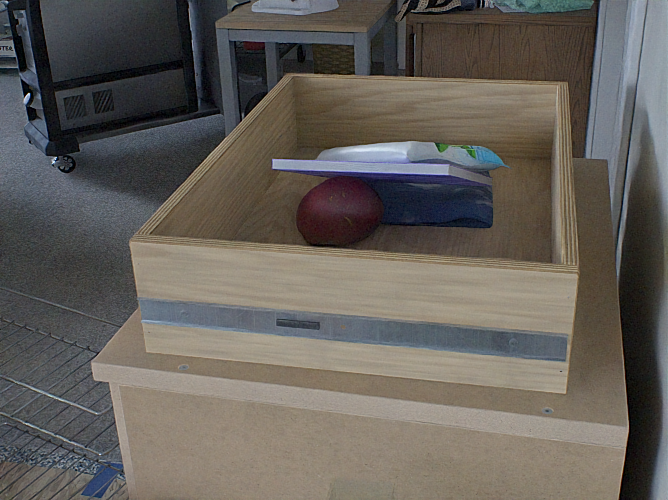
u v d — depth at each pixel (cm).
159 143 384.7
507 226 94.6
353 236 89.0
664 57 88.2
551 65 223.5
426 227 95.0
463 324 68.8
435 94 111.1
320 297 70.5
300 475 75.8
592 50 219.5
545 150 111.3
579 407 68.2
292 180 108.0
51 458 199.1
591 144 220.9
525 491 70.8
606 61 210.6
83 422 210.6
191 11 382.4
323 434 73.1
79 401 218.2
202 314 73.6
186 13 359.9
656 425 73.3
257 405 73.5
